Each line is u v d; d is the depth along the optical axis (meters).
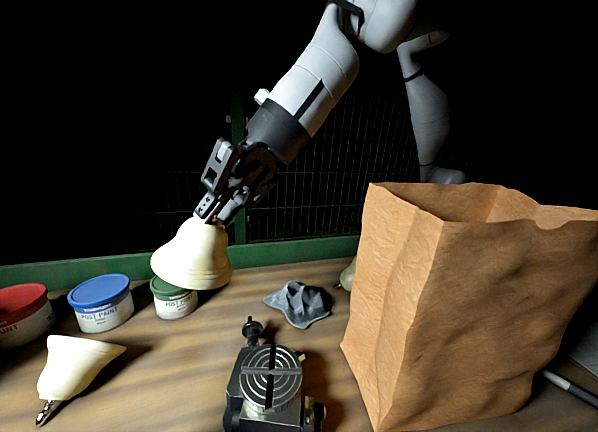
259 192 0.330
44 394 0.348
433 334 0.285
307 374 0.431
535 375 0.469
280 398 0.331
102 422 0.352
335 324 0.546
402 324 0.282
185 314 0.535
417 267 0.263
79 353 0.364
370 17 0.262
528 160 1.778
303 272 0.732
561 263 0.272
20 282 0.562
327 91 0.267
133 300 0.575
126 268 0.621
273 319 0.548
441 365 0.313
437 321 0.277
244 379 0.352
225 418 0.352
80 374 0.365
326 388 0.411
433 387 0.324
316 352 0.474
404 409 0.327
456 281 0.253
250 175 0.284
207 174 0.262
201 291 0.620
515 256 0.249
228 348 0.470
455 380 0.333
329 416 0.372
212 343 0.478
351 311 0.441
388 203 0.325
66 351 0.360
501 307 0.291
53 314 0.503
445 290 0.256
